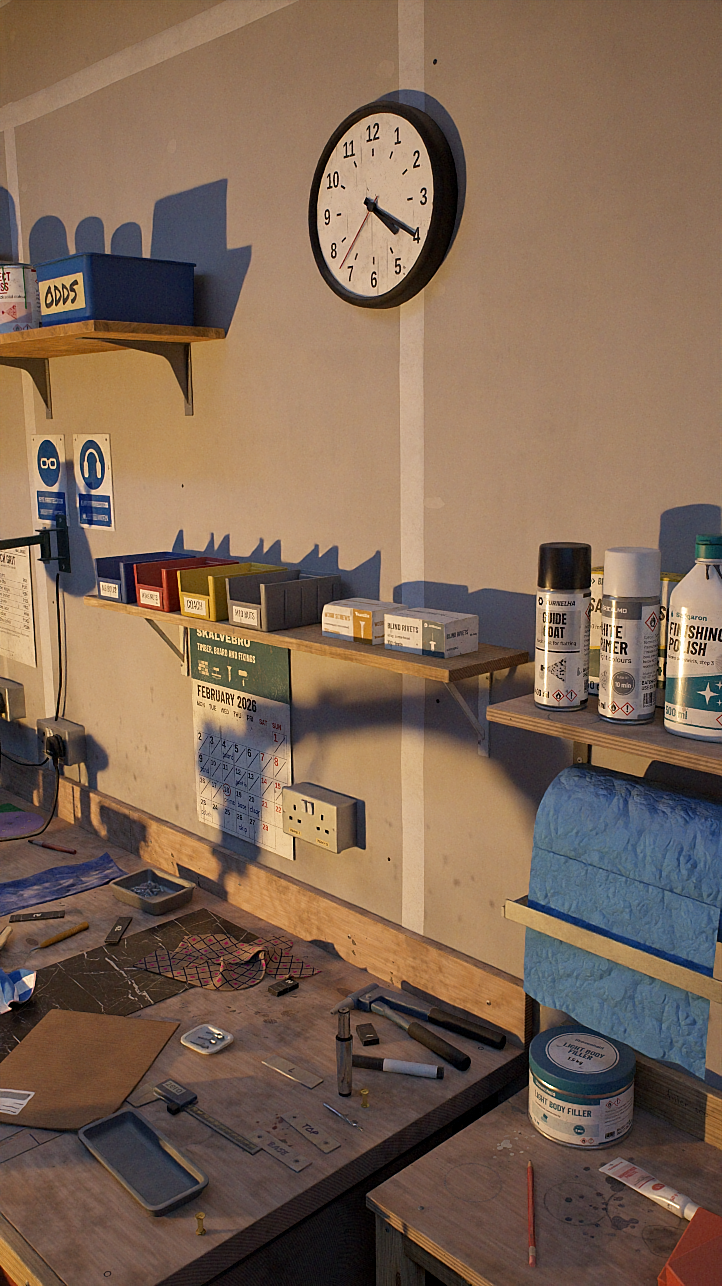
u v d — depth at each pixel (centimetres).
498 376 148.8
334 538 177.9
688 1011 117.3
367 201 157.6
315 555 181.9
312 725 189.1
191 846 219.6
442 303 154.1
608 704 125.2
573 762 148.5
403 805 175.1
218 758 210.7
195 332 186.3
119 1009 173.5
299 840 196.6
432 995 173.9
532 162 139.8
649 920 120.1
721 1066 139.1
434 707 166.9
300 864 197.4
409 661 145.5
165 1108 148.3
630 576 121.2
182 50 187.7
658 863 119.3
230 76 179.8
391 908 181.0
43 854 237.7
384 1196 130.9
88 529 234.8
